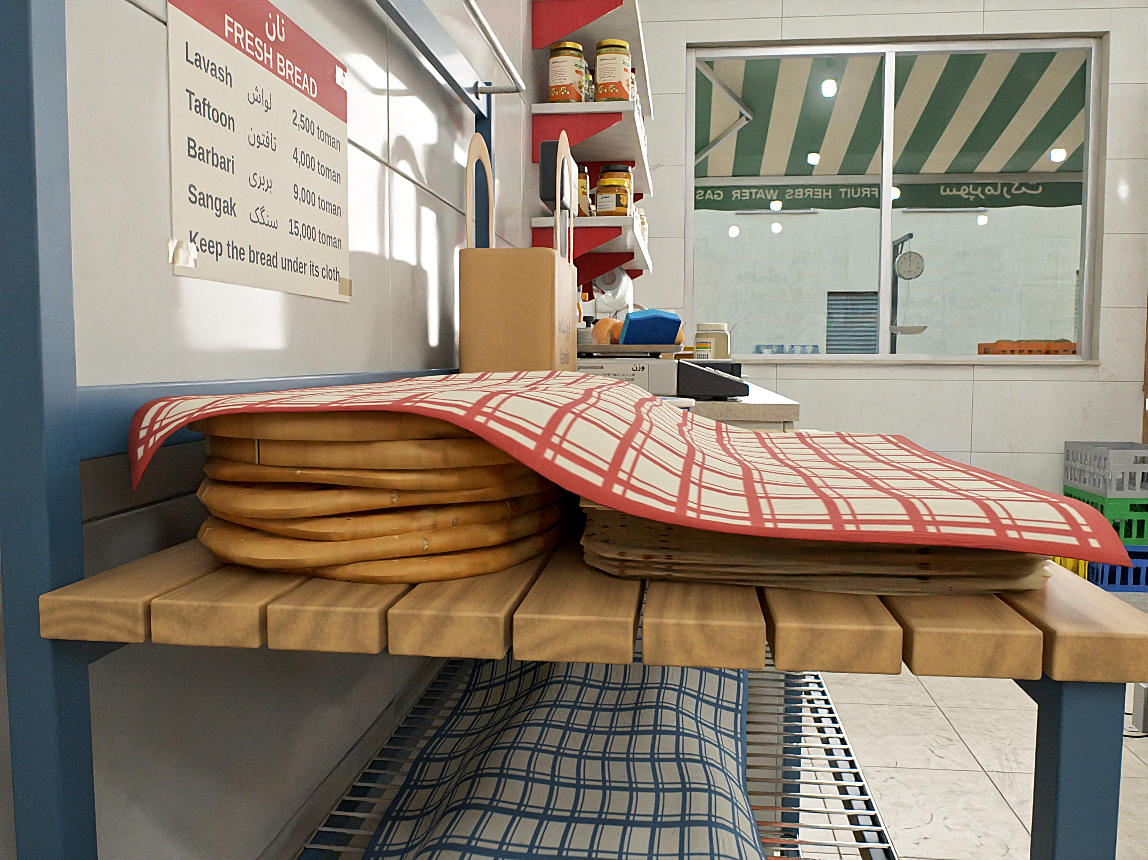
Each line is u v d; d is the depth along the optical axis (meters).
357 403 0.448
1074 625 0.394
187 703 0.665
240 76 0.731
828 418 4.266
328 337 0.924
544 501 0.537
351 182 0.982
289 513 0.456
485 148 1.361
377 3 1.055
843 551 0.454
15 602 0.452
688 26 4.208
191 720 0.671
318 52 0.885
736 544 0.464
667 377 1.591
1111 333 4.095
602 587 0.459
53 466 0.452
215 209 0.696
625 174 2.222
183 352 0.656
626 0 2.073
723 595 0.444
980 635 0.388
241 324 0.742
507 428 0.439
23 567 0.451
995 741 2.293
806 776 2.104
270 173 0.787
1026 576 0.454
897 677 2.759
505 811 0.775
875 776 2.103
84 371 0.547
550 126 2.091
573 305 1.425
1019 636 0.386
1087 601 0.433
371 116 1.042
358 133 1.002
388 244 1.107
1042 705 0.419
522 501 0.518
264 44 0.772
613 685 1.081
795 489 0.503
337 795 0.959
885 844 0.808
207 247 0.685
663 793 0.813
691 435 0.724
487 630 0.413
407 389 0.704
